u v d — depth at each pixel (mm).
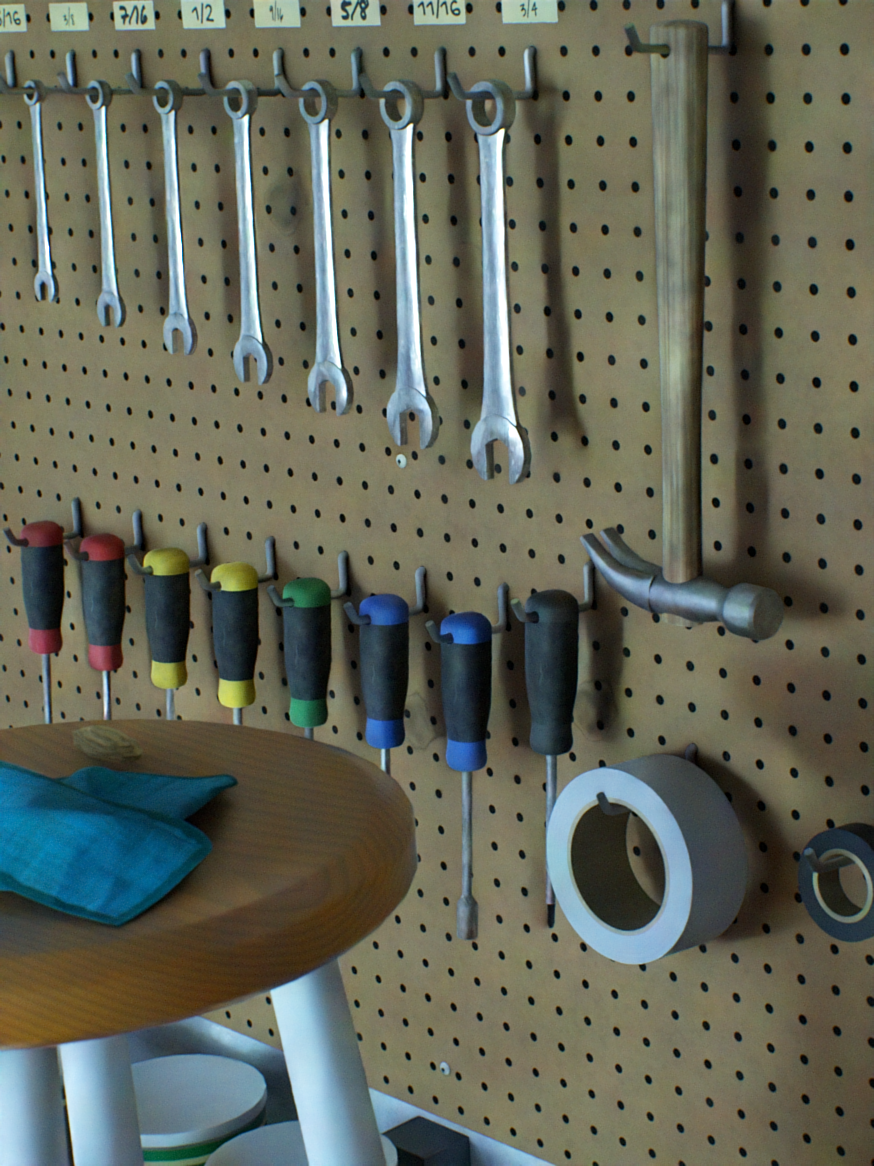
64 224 1919
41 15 1883
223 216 1781
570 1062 1710
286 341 1761
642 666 1582
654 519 1548
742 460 1487
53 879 1046
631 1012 1656
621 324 1533
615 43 1488
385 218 1662
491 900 1733
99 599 1902
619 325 1534
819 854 1438
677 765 1538
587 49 1505
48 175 1920
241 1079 1926
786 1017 1558
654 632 1568
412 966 1810
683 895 1497
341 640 1788
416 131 1624
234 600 1788
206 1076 1935
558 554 1614
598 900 1563
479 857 1732
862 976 1506
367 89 1553
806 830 1513
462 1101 1802
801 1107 1565
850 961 1510
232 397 1818
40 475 2014
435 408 1602
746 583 1446
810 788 1504
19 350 1998
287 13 1687
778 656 1500
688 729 1565
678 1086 1640
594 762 1631
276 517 1811
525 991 1728
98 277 1902
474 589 1678
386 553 1733
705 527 1519
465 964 1767
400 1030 1836
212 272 1803
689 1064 1628
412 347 1602
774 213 1431
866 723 1462
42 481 2014
